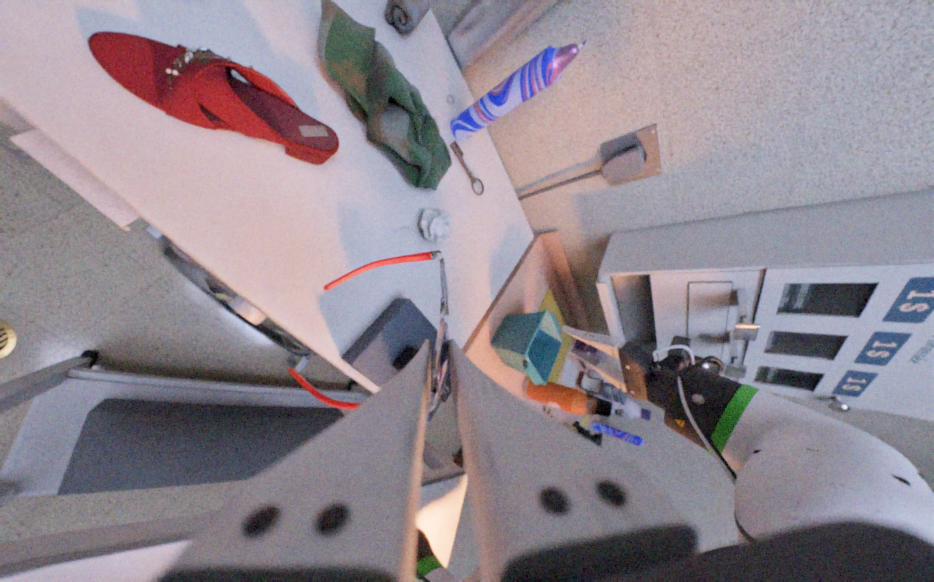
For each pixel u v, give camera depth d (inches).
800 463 5.53
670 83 16.77
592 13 16.26
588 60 18.36
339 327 14.46
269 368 39.91
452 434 70.38
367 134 14.38
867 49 10.95
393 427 2.15
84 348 26.06
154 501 30.00
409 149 14.33
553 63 13.62
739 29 13.14
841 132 13.48
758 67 13.79
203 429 25.72
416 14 15.26
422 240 18.52
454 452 71.15
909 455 25.05
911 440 23.71
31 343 23.19
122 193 8.45
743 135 16.48
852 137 13.32
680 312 22.16
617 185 24.07
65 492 18.59
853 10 10.44
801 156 15.38
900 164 12.79
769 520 5.54
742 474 6.73
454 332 21.11
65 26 7.08
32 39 6.67
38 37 6.74
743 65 14.11
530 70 14.38
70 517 24.70
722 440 9.74
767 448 7.08
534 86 14.93
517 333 24.04
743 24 12.91
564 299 39.18
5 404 14.88
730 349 19.85
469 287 22.29
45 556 7.84
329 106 13.61
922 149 11.96
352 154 14.66
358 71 12.33
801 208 16.99
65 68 7.18
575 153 24.05
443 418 67.76
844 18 10.74
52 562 7.70
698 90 16.20
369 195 15.52
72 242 25.22
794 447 6.38
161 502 30.49
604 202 26.01
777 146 15.79
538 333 27.49
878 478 4.75
